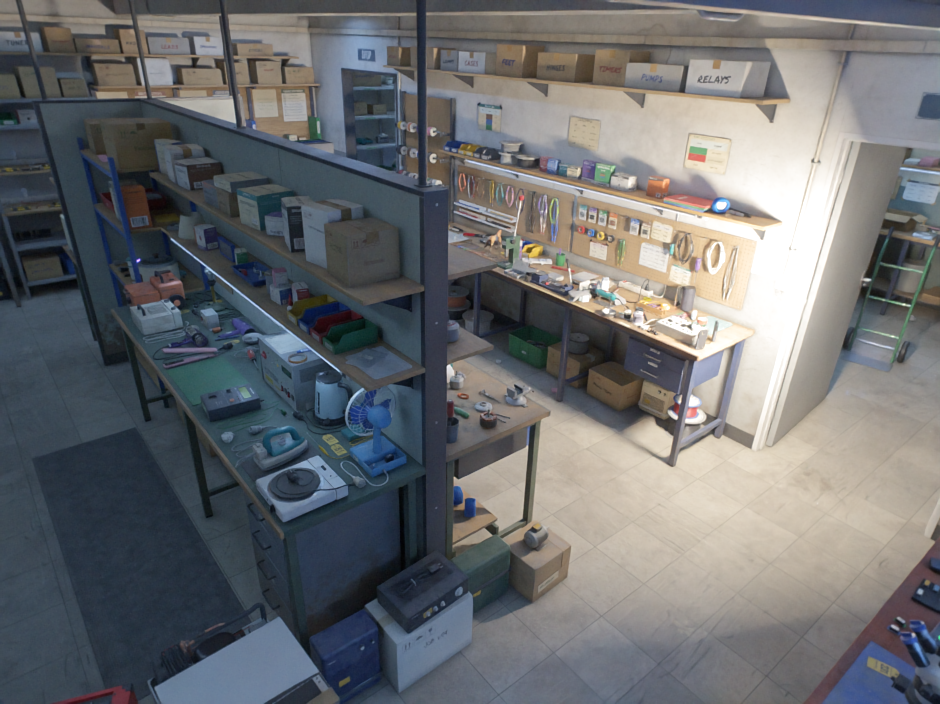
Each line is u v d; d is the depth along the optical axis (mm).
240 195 2884
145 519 3531
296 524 2333
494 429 2925
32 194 6350
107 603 3014
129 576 3164
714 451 4305
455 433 2797
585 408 4757
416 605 2576
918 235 6286
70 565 3218
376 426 2544
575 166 4726
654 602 3123
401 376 2385
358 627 2543
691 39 3872
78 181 4543
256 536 2814
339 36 7005
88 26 6160
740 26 3658
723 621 3034
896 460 4281
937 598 2181
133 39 6203
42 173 6339
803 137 3552
